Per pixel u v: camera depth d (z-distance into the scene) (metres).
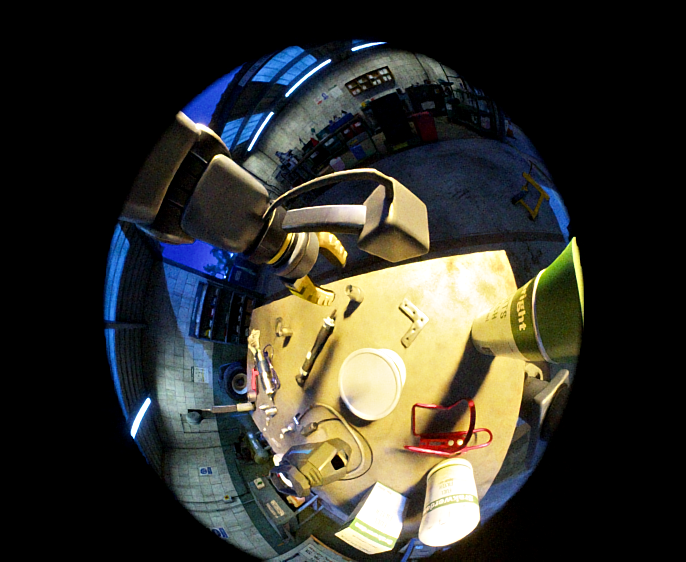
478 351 0.130
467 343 0.145
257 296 2.810
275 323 0.492
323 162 2.966
